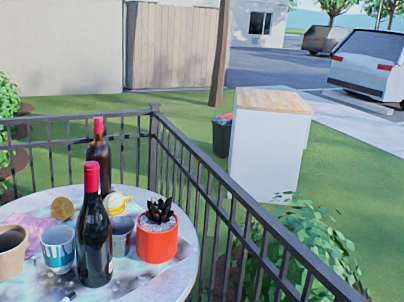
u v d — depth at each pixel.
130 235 0.829
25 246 0.716
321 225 1.858
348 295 0.775
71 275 0.755
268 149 2.857
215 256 1.463
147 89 7.191
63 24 5.864
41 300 0.675
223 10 5.694
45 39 5.803
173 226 0.817
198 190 1.560
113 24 6.246
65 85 6.180
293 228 1.845
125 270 0.790
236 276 2.095
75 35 6.007
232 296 1.934
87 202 0.681
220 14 5.727
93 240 0.684
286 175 2.913
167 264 0.821
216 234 1.426
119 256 0.827
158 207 0.814
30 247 0.824
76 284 0.730
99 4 6.036
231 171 2.941
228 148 3.889
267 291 1.787
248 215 1.178
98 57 6.299
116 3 6.162
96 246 0.690
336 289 0.800
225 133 3.753
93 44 6.191
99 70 6.377
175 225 0.816
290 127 2.786
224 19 5.716
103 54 6.323
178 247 0.885
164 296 0.724
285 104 2.901
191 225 0.983
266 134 2.819
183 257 0.850
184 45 7.172
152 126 2.176
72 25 5.936
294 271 1.706
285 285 1.003
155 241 0.789
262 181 2.947
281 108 2.755
